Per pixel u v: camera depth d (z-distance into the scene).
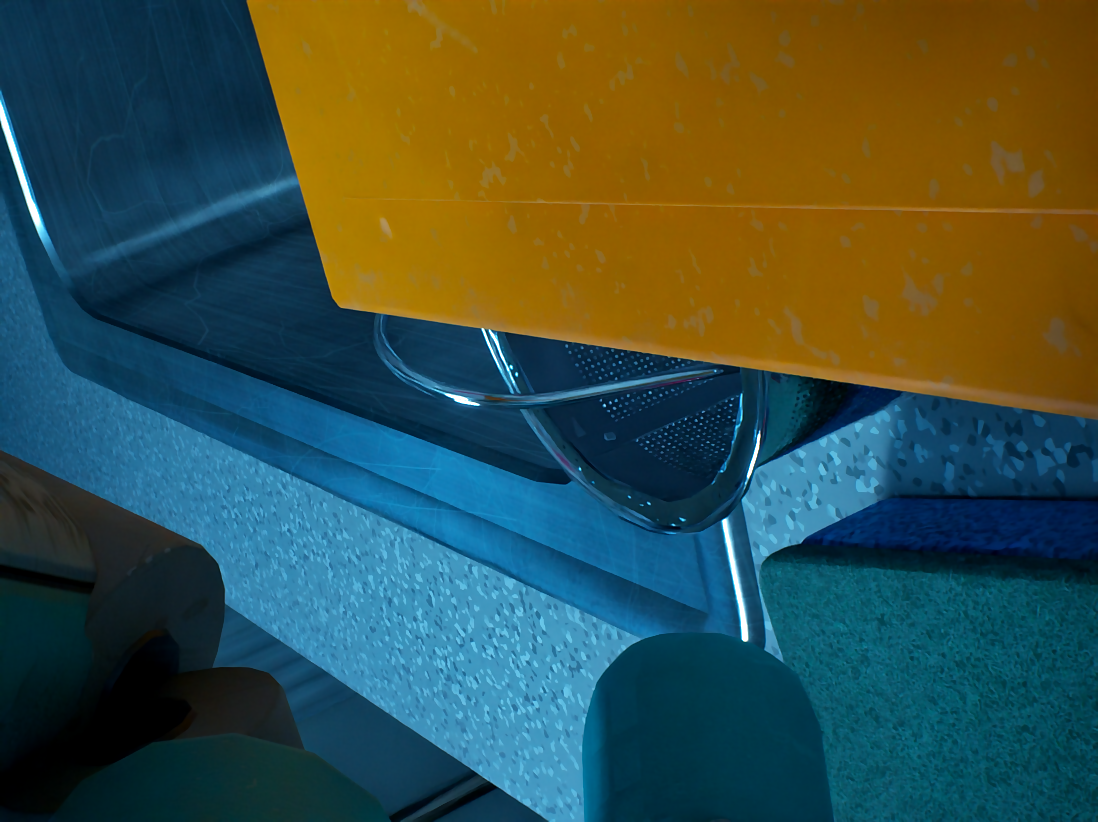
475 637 0.545
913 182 0.113
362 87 0.176
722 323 0.139
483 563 0.511
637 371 0.300
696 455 0.285
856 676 0.316
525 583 0.492
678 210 0.138
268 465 0.655
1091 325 0.106
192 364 0.682
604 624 0.467
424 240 0.178
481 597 0.530
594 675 0.483
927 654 0.296
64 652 0.110
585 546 0.454
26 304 0.888
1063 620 0.264
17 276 0.882
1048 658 0.270
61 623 0.110
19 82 0.791
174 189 0.827
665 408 0.295
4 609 0.104
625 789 0.175
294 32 0.187
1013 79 0.103
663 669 0.182
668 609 0.427
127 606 0.116
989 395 0.116
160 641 0.121
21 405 0.983
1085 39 0.097
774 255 0.130
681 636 0.187
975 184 0.109
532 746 0.538
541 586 0.482
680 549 0.413
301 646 0.701
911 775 0.313
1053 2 0.098
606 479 0.282
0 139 0.805
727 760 0.173
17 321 0.918
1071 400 0.109
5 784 0.113
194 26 0.819
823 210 0.123
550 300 0.161
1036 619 0.269
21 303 0.896
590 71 0.140
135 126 0.817
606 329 0.154
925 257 0.116
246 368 0.636
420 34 0.162
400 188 0.177
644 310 0.148
